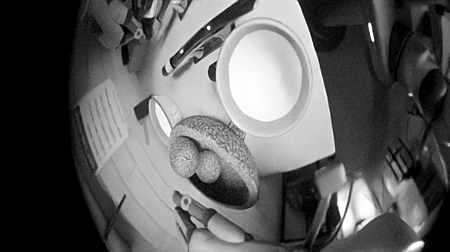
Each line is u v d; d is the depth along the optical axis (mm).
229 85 155
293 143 229
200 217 87
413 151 1070
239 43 138
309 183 1217
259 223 699
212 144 135
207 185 224
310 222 2196
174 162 122
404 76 146
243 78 174
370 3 180
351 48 899
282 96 173
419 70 91
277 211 1015
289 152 239
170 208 254
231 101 156
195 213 89
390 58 190
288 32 106
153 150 280
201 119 156
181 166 124
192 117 159
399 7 130
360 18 316
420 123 822
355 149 1259
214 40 182
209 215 90
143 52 196
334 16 518
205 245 58
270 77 177
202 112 242
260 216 749
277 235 816
